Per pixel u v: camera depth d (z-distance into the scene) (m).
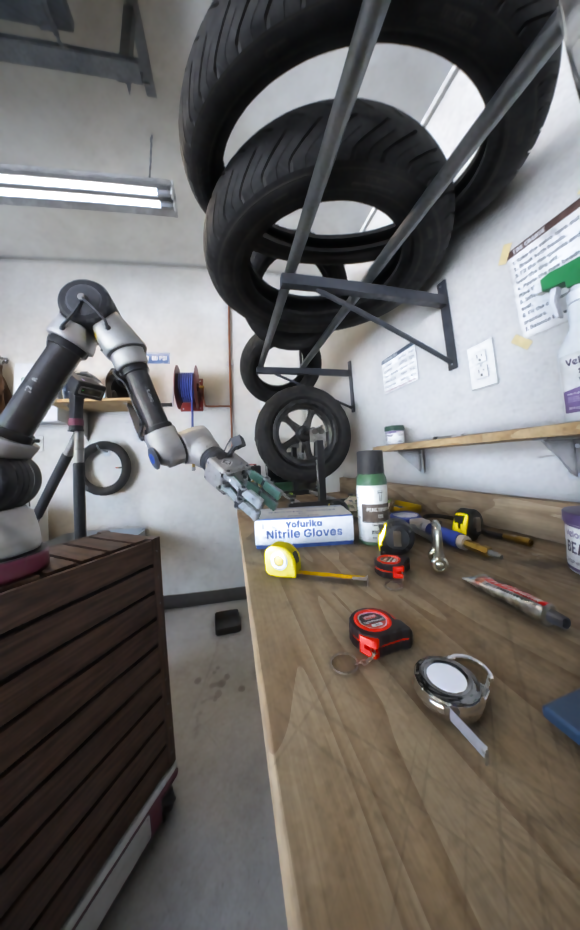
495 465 0.574
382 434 1.044
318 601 0.318
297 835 0.106
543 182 0.434
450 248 0.654
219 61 0.276
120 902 0.500
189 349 1.958
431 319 0.745
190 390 1.659
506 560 0.387
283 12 0.231
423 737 0.145
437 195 0.399
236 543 1.930
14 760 0.373
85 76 0.894
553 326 0.443
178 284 1.973
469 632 0.236
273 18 0.236
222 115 0.337
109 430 1.796
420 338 0.797
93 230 1.586
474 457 0.630
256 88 0.314
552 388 0.453
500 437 0.438
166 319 1.935
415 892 0.087
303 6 0.225
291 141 0.363
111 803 0.504
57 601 0.464
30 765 0.391
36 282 1.747
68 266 1.802
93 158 1.180
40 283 1.753
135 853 0.527
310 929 0.080
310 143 0.359
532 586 0.304
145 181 1.028
